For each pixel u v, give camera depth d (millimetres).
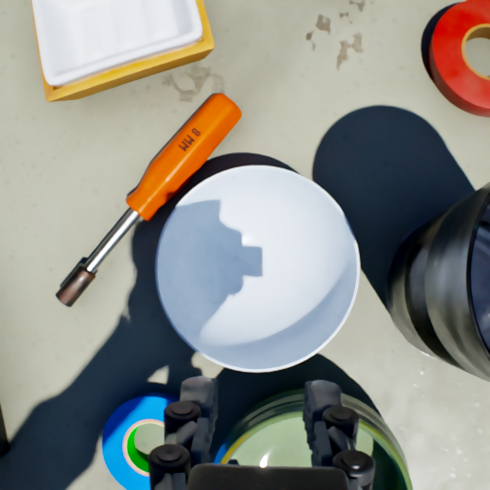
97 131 417
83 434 397
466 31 376
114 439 375
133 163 412
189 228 364
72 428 398
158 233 405
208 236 378
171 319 336
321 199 343
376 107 397
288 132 402
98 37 399
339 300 346
